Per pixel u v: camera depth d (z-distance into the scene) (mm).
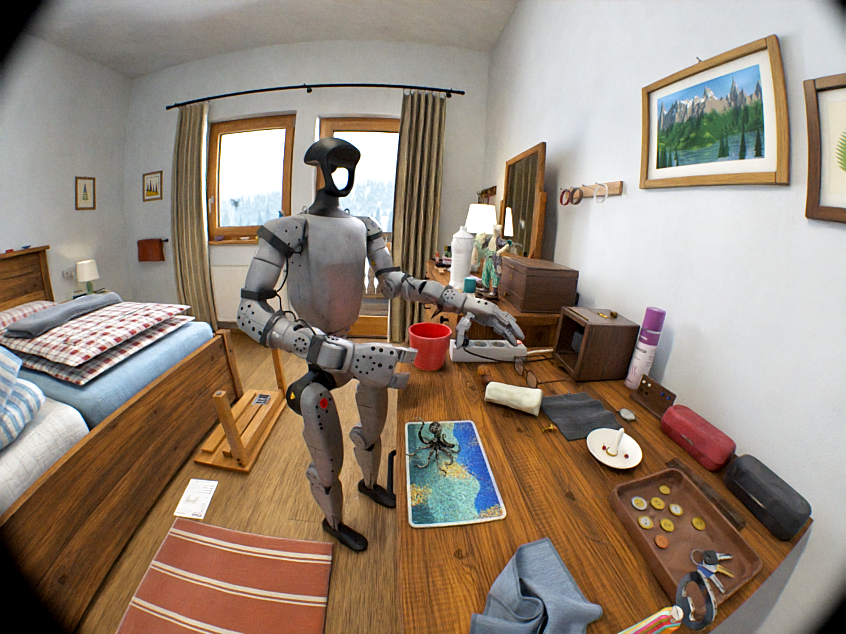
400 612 184
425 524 289
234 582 542
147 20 886
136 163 1796
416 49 1960
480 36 1796
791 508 163
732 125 355
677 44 426
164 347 979
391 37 1855
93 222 1520
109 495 474
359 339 2646
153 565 459
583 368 640
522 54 1383
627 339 627
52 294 1099
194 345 1174
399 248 2278
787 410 272
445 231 2476
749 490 237
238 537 704
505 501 330
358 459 972
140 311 993
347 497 1012
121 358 749
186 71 1638
